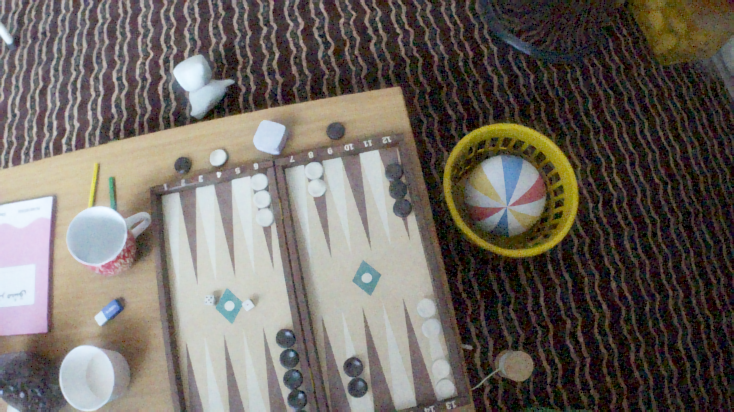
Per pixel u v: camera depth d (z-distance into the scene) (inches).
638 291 35.48
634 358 33.87
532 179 31.30
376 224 24.59
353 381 21.95
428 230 23.82
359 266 23.93
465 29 42.84
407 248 24.22
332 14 43.26
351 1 43.76
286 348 22.44
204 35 42.61
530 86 41.02
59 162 25.99
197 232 24.40
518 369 31.19
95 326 23.12
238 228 24.48
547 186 35.21
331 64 41.50
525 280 35.80
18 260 23.76
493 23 42.35
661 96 41.07
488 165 32.50
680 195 38.01
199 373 22.23
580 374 33.59
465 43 42.33
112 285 23.81
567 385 33.36
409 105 40.27
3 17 44.25
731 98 41.29
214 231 24.43
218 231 24.43
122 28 43.11
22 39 43.13
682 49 41.83
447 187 31.76
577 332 34.56
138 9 43.82
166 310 22.50
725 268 36.00
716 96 41.29
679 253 36.42
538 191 31.36
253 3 43.75
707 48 43.13
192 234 24.37
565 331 34.60
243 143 26.30
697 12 42.61
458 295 35.47
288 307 23.29
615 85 41.28
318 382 21.56
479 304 35.26
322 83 40.89
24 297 23.13
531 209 31.25
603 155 39.06
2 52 42.69
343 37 42.42
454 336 22.24
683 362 33.67
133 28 43.07
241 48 42.09
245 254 24.07
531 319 34.90
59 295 23.57
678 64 42.31
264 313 23.18
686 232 36.99
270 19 43.10
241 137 26.41
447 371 22.12
